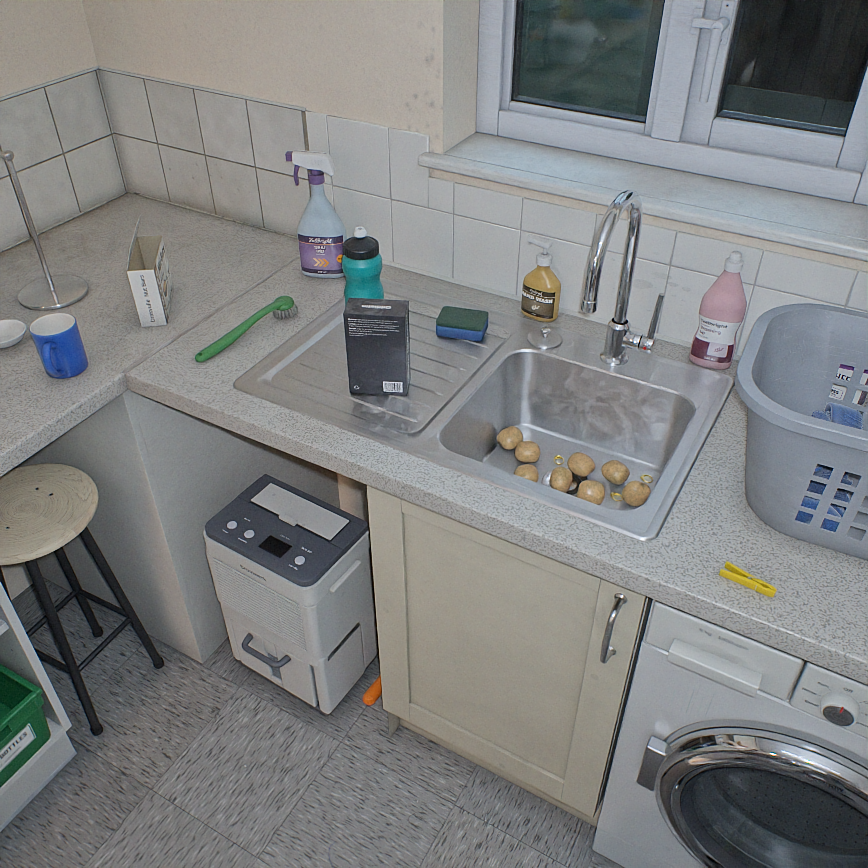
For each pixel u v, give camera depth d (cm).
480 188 166.2
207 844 178.3
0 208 189.8
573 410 162.8
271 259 190.2
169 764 192.4
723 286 145.9
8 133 185.9
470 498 128.7
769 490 118.7
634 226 139.9
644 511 126.0
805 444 108.6
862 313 124.6
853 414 126.7
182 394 149.9
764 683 121.9
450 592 149.9
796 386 131.3
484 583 143.4
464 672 162.3
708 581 115.6
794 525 119.8
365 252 148.5
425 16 152.8
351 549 177.8
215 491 195.1
